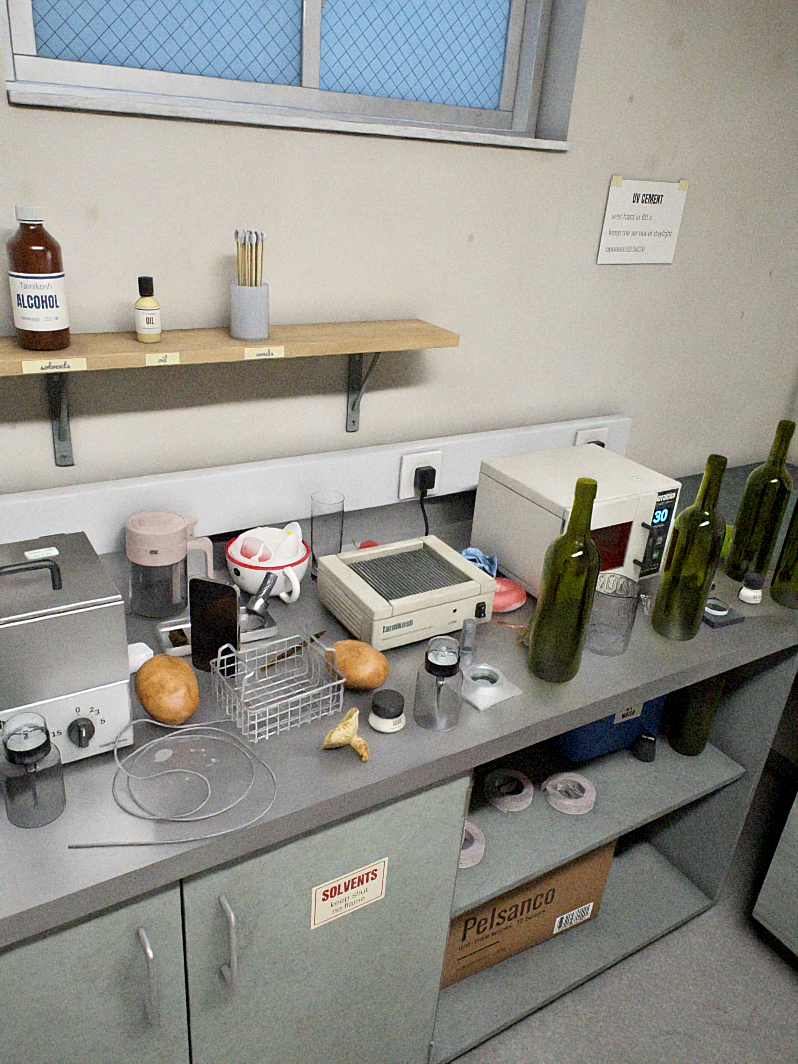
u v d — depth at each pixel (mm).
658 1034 1608
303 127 1174
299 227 1242
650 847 1903
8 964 819
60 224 1073
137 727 1020
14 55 1051
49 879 807
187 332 1189
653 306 1704
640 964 1745
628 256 1606
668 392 1840
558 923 1649
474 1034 1470
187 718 1017
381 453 1436
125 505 1229
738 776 1632
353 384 1396
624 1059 1558
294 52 1232
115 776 937
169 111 1075
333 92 1310
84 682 908
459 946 1509
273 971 1045
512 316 1523
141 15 1112
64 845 846
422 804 1065
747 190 1709
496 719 1087
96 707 928
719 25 1497
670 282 1701
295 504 1386
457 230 1387
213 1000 1007
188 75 1164
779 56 1603
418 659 1200
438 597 1208
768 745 1595
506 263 1467
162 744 995
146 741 998
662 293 1702
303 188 1221
